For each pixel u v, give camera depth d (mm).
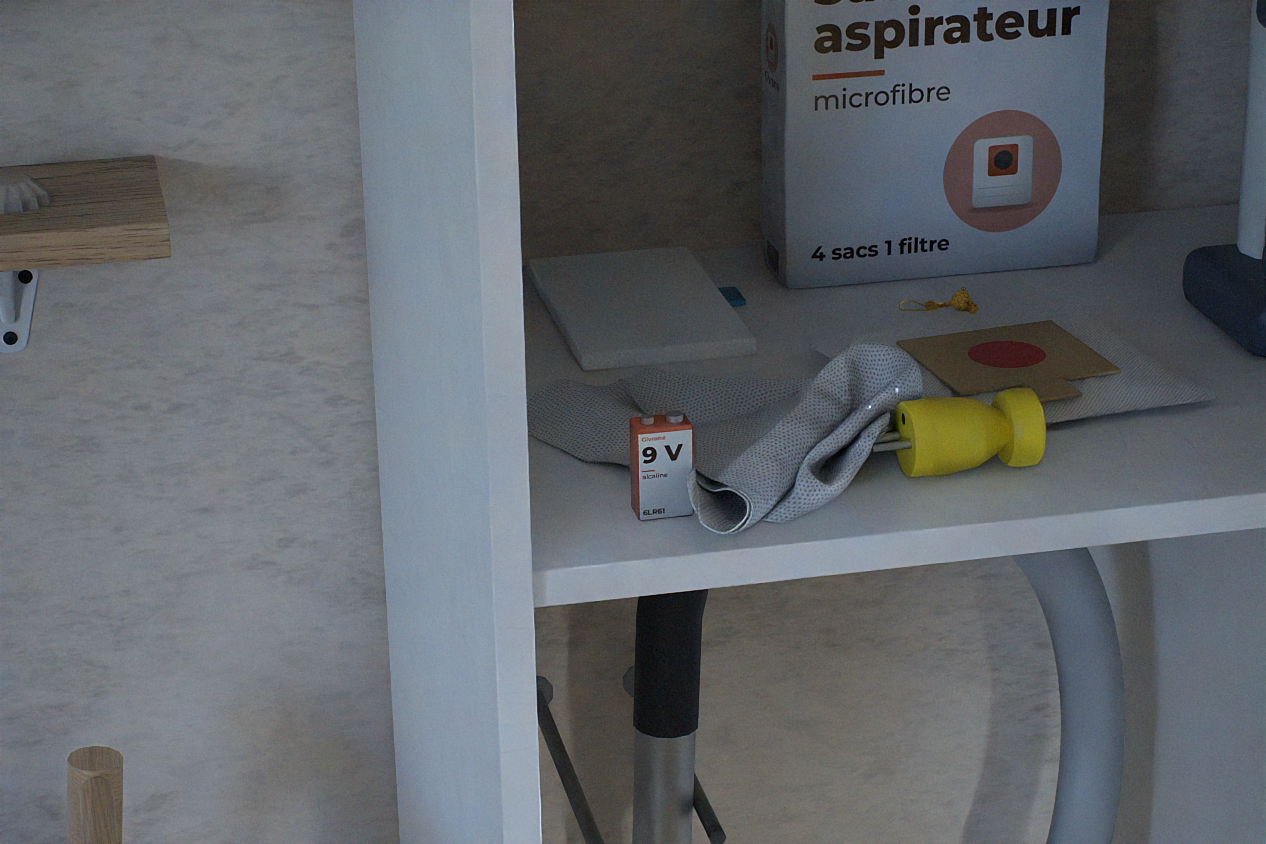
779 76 1538
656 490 1276
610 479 1327
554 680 1746
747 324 1525
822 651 1780
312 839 1750
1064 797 1626
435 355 1337
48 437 1617
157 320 1606
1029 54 1553
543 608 1726
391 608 1659
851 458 1292
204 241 1595
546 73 1602
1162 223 1678
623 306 1526
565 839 1790
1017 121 1566
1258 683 1532
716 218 1657
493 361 1180
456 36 1166
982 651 1806
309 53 1568
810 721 1797
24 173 1495
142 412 1624
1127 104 1687
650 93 1620
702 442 1335
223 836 1736
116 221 1454
